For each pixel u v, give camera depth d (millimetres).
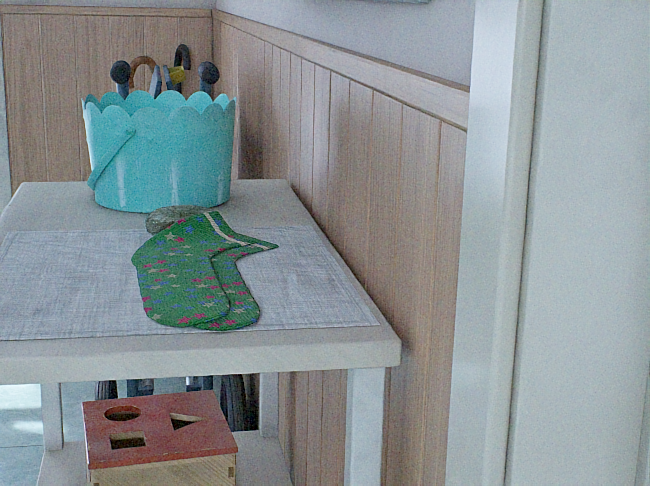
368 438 741
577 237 510
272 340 710
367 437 741
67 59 2766
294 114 1276
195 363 691
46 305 771
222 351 693
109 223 1049
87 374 679
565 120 492
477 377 556
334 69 978
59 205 1129
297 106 1248
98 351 680
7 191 2827
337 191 994
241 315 749
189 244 941
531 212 506
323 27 1098
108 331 717
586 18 479
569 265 514
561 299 518
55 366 673
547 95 486
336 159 995
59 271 864
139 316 751
